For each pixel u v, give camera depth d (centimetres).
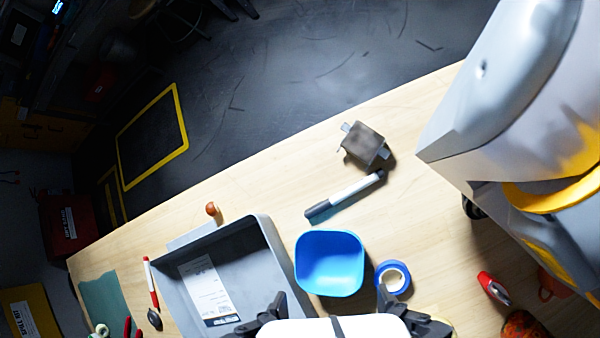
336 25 126.3
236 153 142.4
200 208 45.3
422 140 20.8
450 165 17.4
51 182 179.9
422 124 33.7
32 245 134.5
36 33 85.6
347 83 123.6
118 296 55.9
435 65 109.3
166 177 160.8
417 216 33.5
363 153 33.5
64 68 100.5
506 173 9.7
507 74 6.3
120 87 158.7
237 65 145.3
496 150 9.0
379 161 35.6
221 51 150.1
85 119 158.6
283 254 37.2
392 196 34.8
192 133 154.1
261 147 137.4
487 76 7.2
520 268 27.2
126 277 54.2
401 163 34.6
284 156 40.2
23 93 91.9
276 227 40.3
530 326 20.7
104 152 193.3
